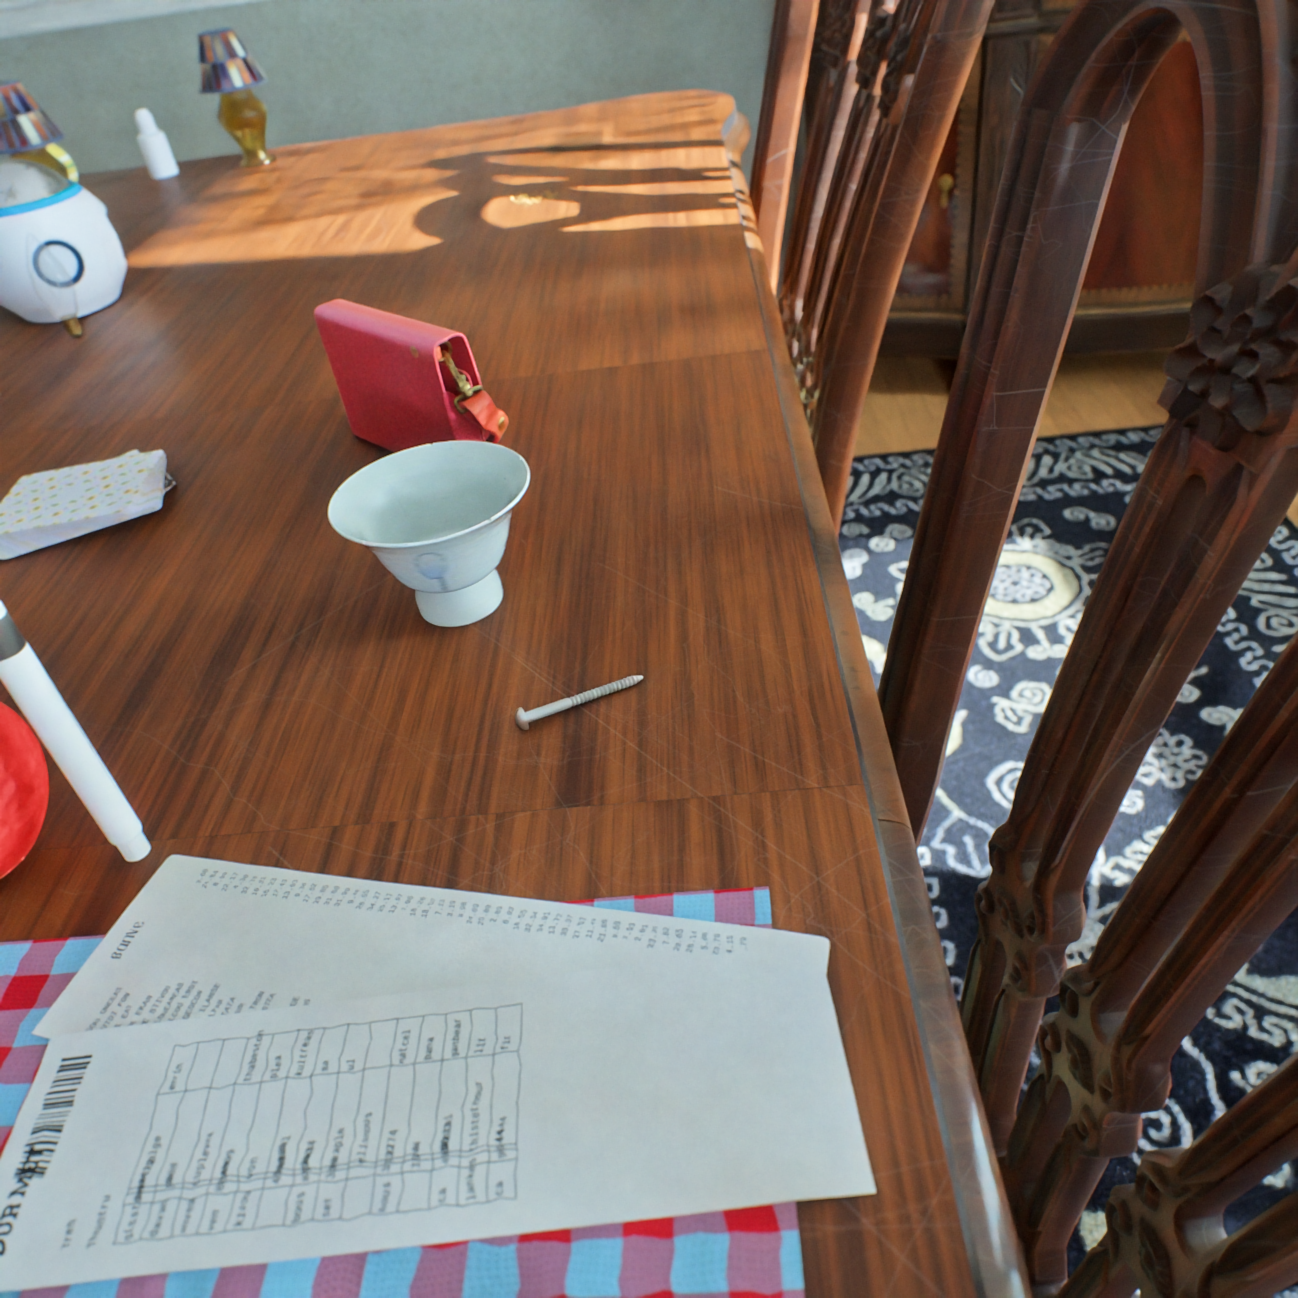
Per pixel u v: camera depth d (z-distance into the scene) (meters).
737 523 0.501
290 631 0.475
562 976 0.311
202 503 0.585
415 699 0.425
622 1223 0.255
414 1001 0.310
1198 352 0.357
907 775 0.579
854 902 0.322
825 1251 0.245
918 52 0.703
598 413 0.614
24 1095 0.303
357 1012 0.310
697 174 0.996
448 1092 0.286
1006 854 0.477
